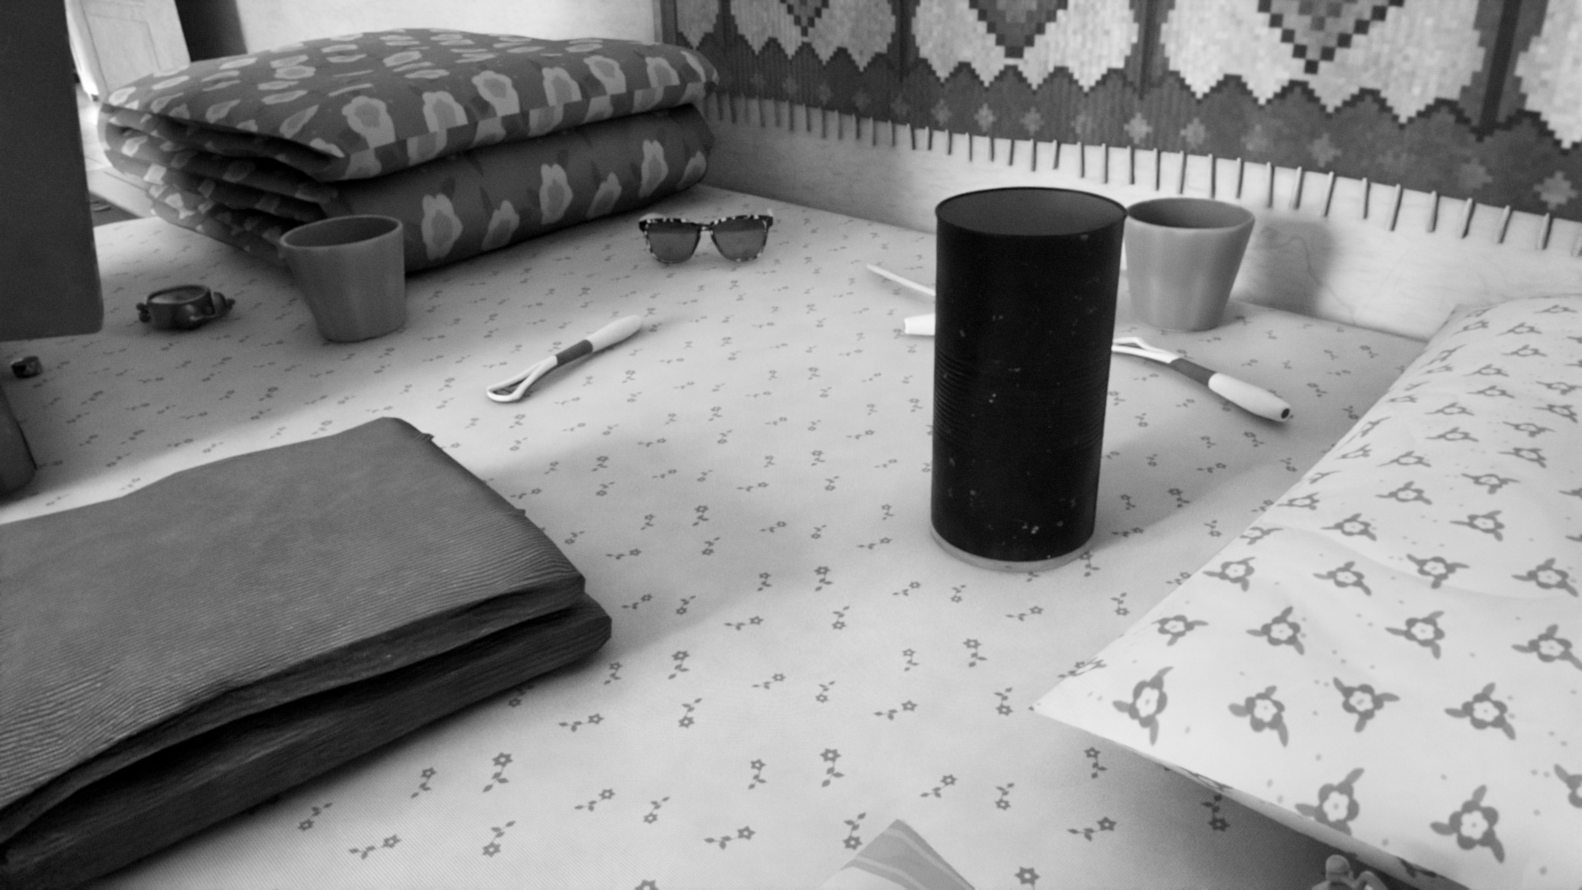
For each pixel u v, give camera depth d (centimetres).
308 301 101.1
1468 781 38.1
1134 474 73.6
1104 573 63.1
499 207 119.9
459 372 94.7
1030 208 63.5
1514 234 91.2
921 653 57.4
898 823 39.8
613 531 70.4
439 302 111.6
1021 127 120.9
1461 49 88.6
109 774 46.5
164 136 124.1
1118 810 47.5
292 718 49.4
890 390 87.6
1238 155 104.9
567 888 45.1
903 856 37.5
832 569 65.2
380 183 112.3
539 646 55.7
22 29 68.6
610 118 130.2
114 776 46.5
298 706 50.1
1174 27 105.0
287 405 91.2
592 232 132.8
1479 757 38.4
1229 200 107.8
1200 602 46.4
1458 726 39.3
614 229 133.8
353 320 101.1
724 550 67.4
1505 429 53.9
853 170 141.9
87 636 50.5
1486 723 39.0
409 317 107.7
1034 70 117.3
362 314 101.0
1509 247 91.8
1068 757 50.5
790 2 138.6
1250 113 102.6
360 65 129.8
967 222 63.2
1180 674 43.1
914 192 136.0
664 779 50.6
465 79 115.3
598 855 46.6
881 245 123.0
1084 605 60.6
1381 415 59.9
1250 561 47.4
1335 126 97.7
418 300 112.5
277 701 48.4
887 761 50.8
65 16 70.0
